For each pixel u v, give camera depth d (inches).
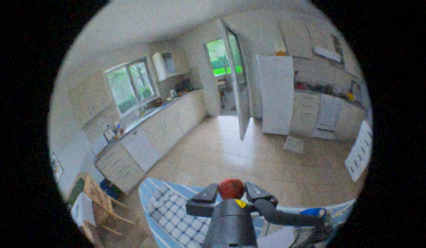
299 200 26.80
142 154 60.52
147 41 59.36
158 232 8.81
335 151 31.64
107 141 44.00
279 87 49.13
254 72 72.08
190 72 102.61
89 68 24.35
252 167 52.99
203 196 5.99
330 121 34.01
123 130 55.79
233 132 85.65
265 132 71.79
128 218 32.26
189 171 61.64
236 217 3.23
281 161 49.21
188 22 52.31
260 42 53.38
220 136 85.37
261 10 31.48
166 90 94.97
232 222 2.93
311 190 26.73
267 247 4.44
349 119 20.43
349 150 20.71
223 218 3.32
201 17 47.93
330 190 18.20
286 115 55.69
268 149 60.18
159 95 89.87
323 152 38.19
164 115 74.55
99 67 32.75
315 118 44.49
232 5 31.65
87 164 32.58
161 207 12.57
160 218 10.92
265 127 69.59
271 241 5.03
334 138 38.32
